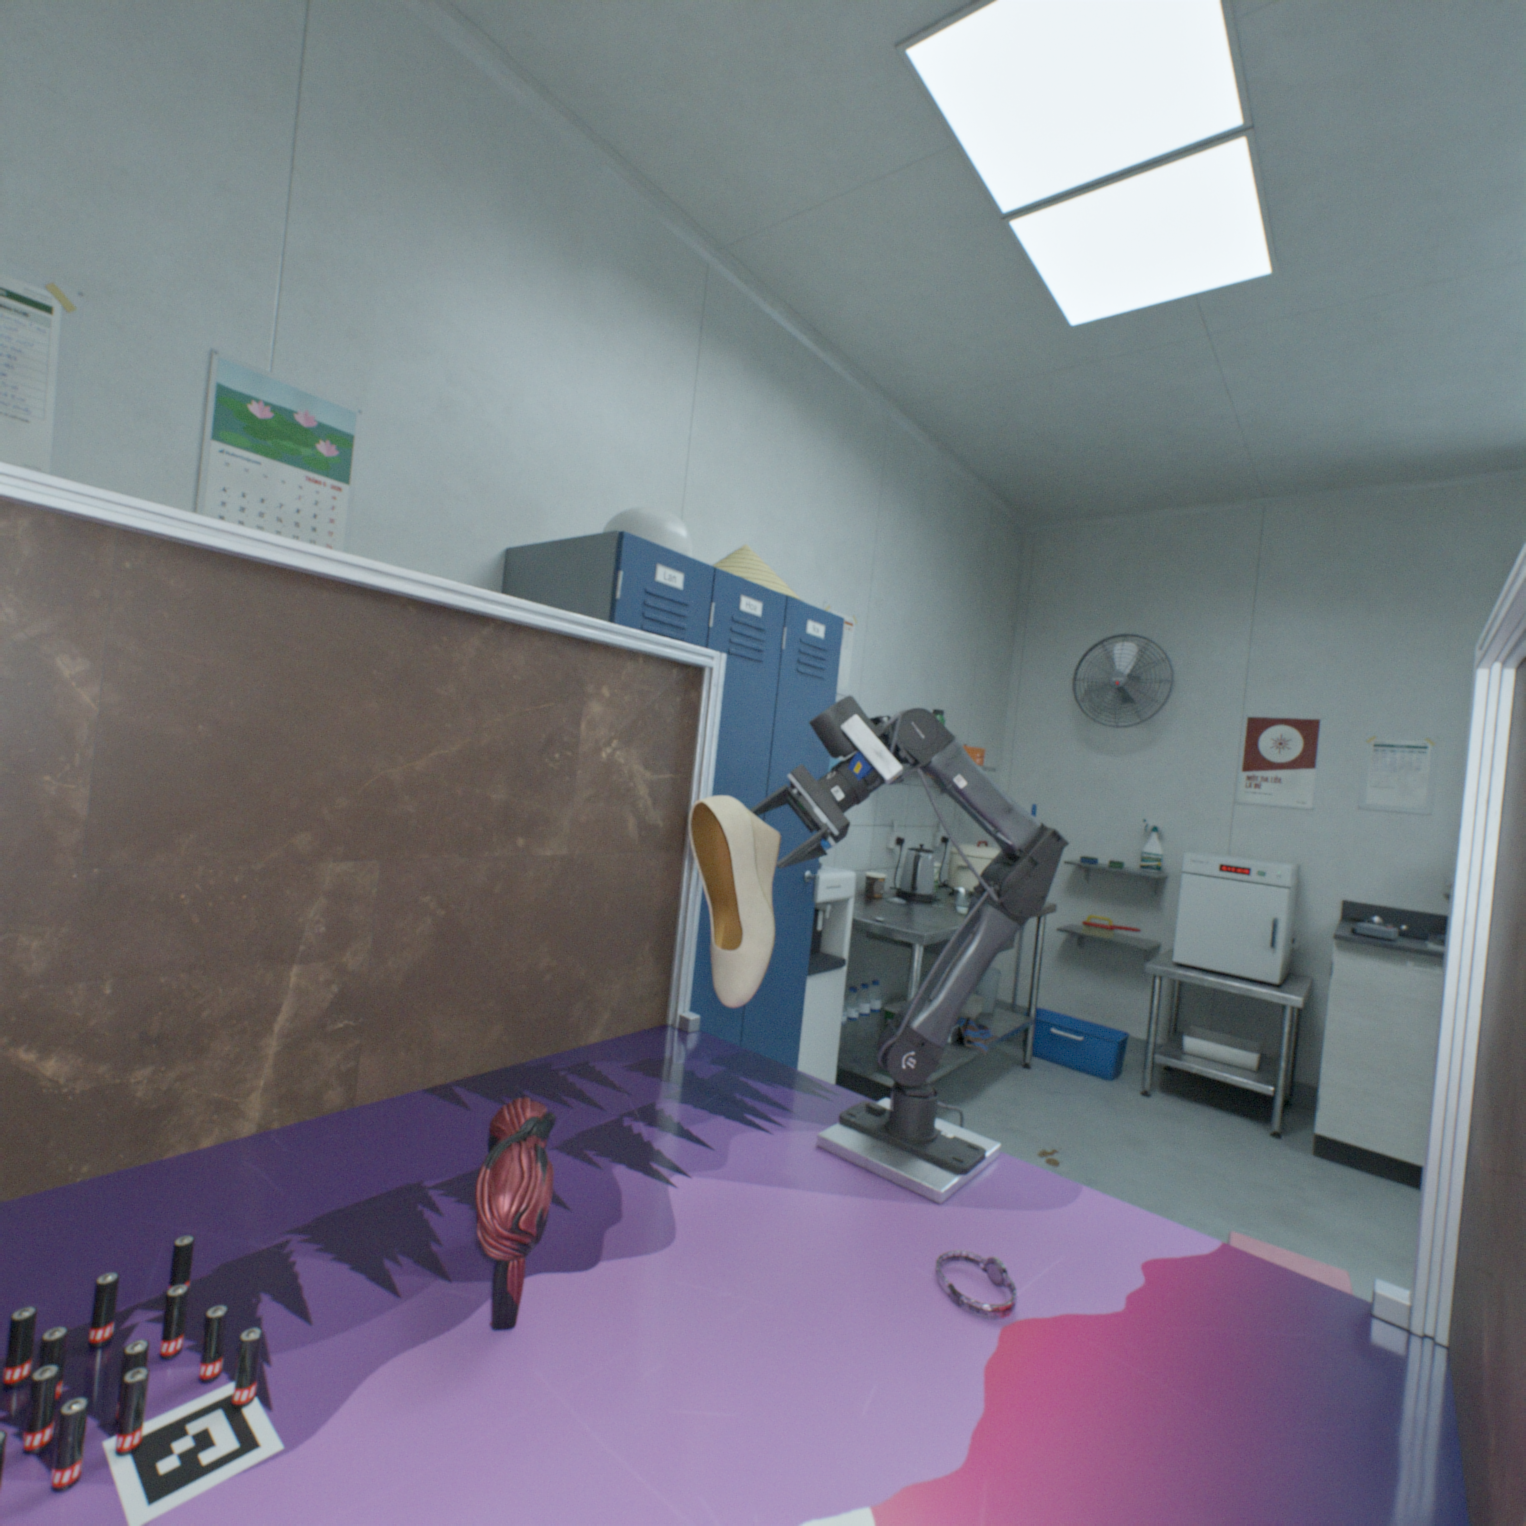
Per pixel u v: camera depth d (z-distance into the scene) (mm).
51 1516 472
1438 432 3080
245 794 886
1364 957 2997
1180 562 4123
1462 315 2378
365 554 1711
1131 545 4279
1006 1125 3093
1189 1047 3587
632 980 1371
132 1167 831
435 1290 695
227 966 885
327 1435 544
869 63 1741
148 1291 659
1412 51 1592
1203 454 3476
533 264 1974
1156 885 4084
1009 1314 733
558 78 1865
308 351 1593
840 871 2715
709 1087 1184
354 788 978
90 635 771
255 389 1521
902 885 3461
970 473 3950
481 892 1127
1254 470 3584
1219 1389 674
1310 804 3703
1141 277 2338
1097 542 4392
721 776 2012
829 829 992
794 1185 931
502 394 1936
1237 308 2452
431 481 1813
